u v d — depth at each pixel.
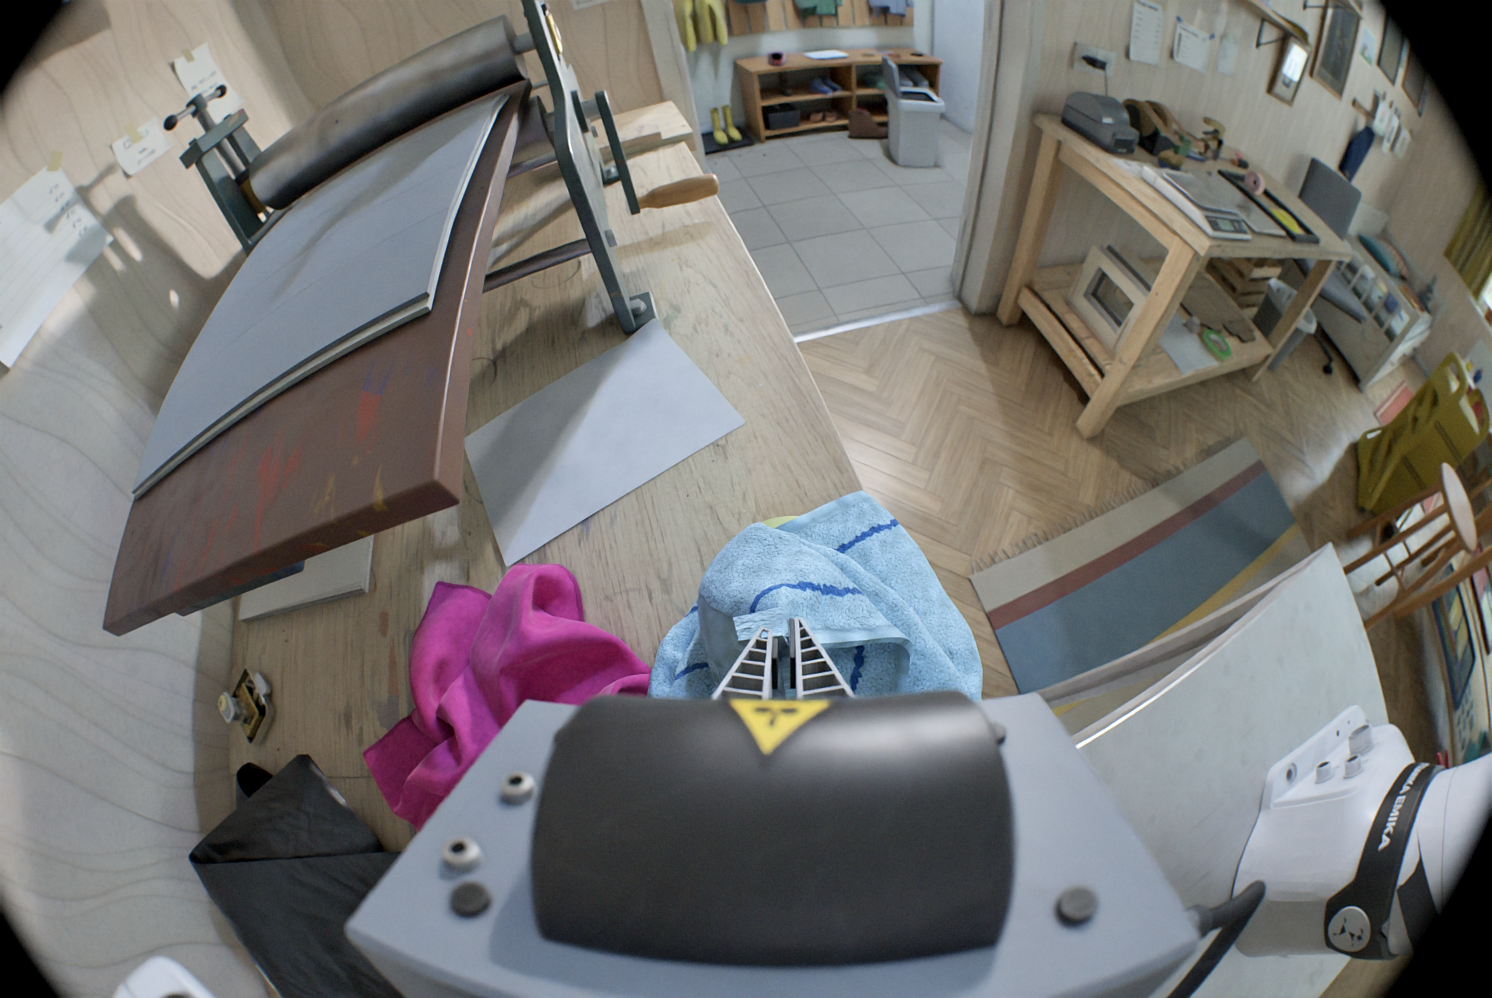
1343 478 0.981
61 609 0.156
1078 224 1.244
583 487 0.384
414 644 0.323
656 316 0.454
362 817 0.277
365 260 0.200
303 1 0.357
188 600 0.142
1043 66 0.770
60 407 0.171
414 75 0.297
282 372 0.172
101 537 0.219
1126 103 0.762
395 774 0.282
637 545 0.355
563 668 0.311
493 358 0.478
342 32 0.458
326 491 0.139
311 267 0.220
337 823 0.243
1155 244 1.331
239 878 0.165
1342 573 0.211
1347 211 0.757
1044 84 0.817
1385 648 0.647
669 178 0.612
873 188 2.011
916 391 1.429
